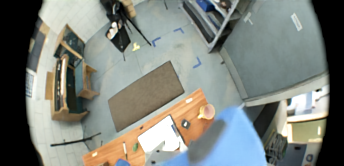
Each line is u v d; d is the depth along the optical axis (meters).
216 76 1.728
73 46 1.151
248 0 0.795
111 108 1.490
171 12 1.998
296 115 1.205
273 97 0.906
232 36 1.301
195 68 1.732
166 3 2.071
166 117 0.670
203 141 0.051
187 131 0.661
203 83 1.685
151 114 1.532
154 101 1.571
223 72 1.756
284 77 0.620
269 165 0.269
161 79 1.650
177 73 1.693
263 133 1.536
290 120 1.443
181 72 1.701
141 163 0.590
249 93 1.393
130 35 1.814
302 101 1.131
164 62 1.721
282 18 0.390
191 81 1.679
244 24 0.969
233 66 1.584
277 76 0.734
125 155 0.575
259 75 1.057
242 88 1.543
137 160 0.592
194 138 0.653
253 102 1.393
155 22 1.908
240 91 1.627
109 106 1.494
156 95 1.592
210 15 1.315
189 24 1.941
